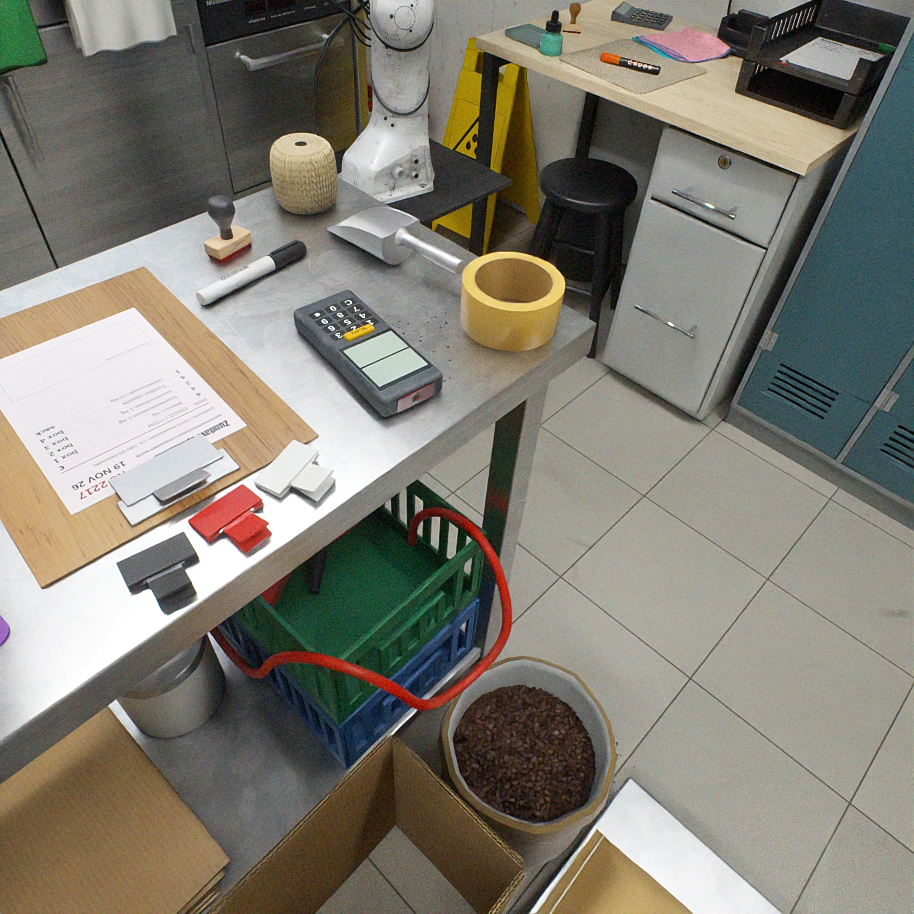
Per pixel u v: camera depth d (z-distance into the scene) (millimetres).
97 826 963
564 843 1067
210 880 931
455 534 1615
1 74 1376
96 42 1456
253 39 1777
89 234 1715
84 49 1441
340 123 2113
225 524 522
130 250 768
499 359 676
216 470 559
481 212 2017
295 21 1833
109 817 972
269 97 1897
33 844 945
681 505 1706
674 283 1685
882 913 1151
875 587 1576
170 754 1070
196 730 1095
